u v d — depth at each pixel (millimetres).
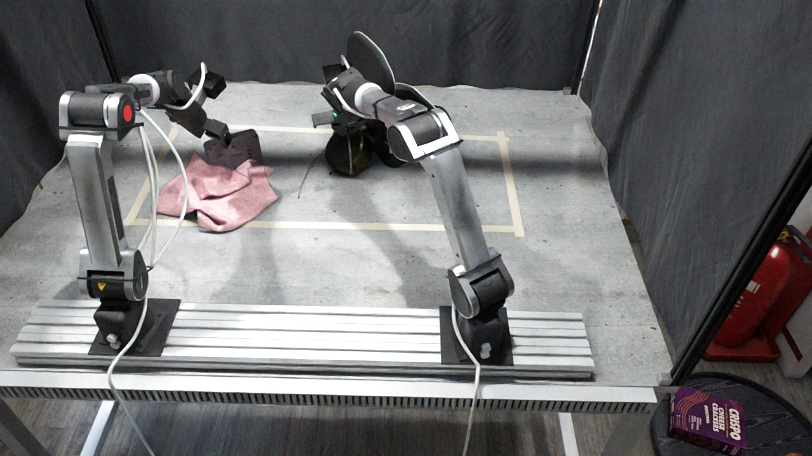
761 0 894
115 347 1052
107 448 1867
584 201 1447
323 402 1086
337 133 1502
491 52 1731
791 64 811
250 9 1662
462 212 969
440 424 1945
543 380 1089
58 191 1442
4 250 1299
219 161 1456
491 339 1033
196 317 1128
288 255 1303
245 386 1073
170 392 1075
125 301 1007
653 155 1275
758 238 825
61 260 1281
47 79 1479
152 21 1684
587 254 1320
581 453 1882
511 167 1538
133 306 1035
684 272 1104
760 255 845
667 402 2006
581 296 1233
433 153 941
